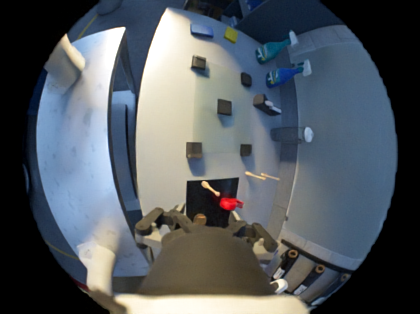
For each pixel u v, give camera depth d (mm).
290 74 437
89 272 125
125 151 842
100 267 184
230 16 600
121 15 618
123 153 836
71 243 189
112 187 313
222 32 424
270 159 634
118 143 809
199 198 457
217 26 407
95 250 234
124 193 855
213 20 392
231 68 466
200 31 359
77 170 247
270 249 83
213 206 490
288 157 631
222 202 464
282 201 650
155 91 346
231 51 457
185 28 345
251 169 569
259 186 613
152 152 365
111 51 244
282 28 394
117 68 867
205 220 453
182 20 329
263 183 627
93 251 227
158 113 360
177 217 116
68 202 220
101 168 293
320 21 176
